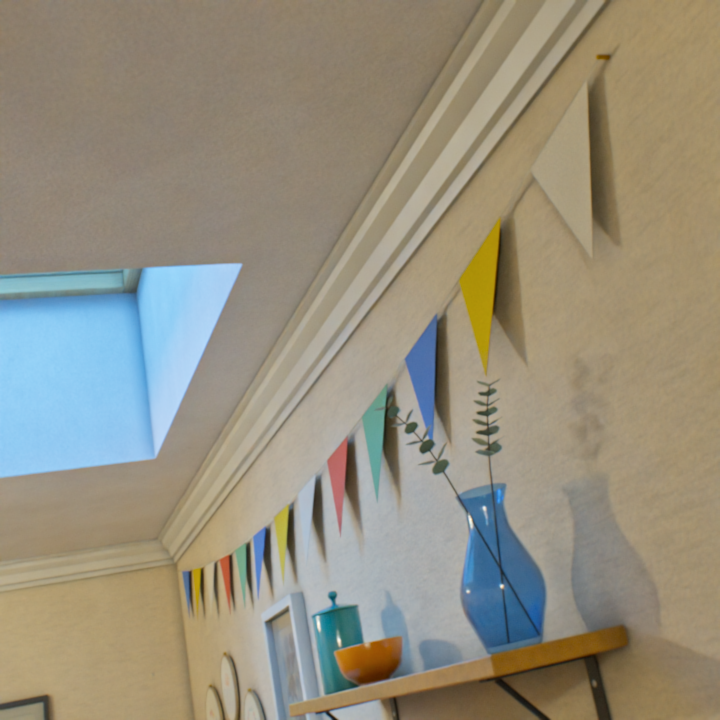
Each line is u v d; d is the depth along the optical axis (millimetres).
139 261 1483
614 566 1029
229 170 1294
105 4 957
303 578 2097
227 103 1153
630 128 962
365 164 1356
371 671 1439
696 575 908
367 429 1642
